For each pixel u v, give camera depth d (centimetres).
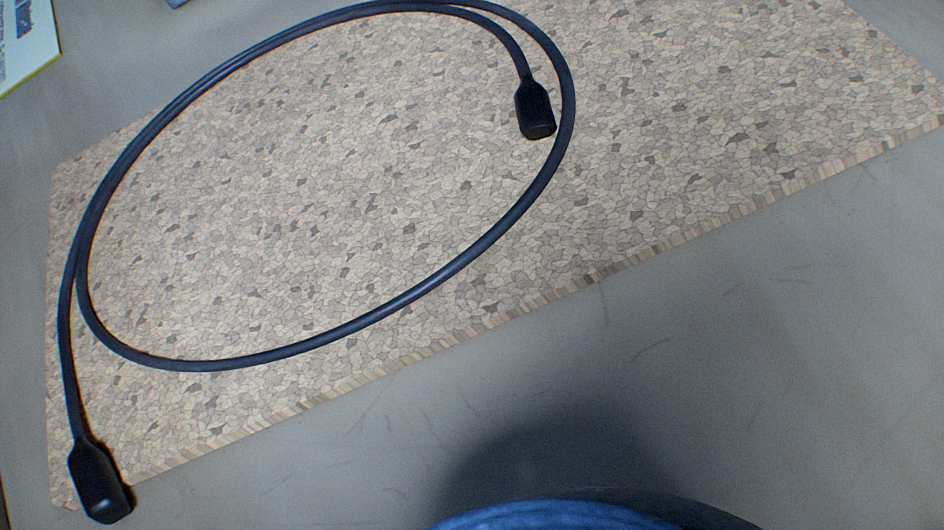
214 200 36.5
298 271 32.2
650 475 23.5
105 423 31.3
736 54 30.7
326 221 33.2
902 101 27.0
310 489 27.0
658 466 23.5
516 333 27.7
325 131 36.4
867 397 22.5
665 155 29.2
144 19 50.9
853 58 28.7
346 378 28.5
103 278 36.3
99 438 31.0
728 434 23.4
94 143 43.3
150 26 50.0
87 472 28.5
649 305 26.6
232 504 27.7
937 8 29.3
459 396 27.1
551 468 24.6
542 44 34.2
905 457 21.2
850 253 25.1
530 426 25.7
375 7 40.0
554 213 29.4
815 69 29.0
